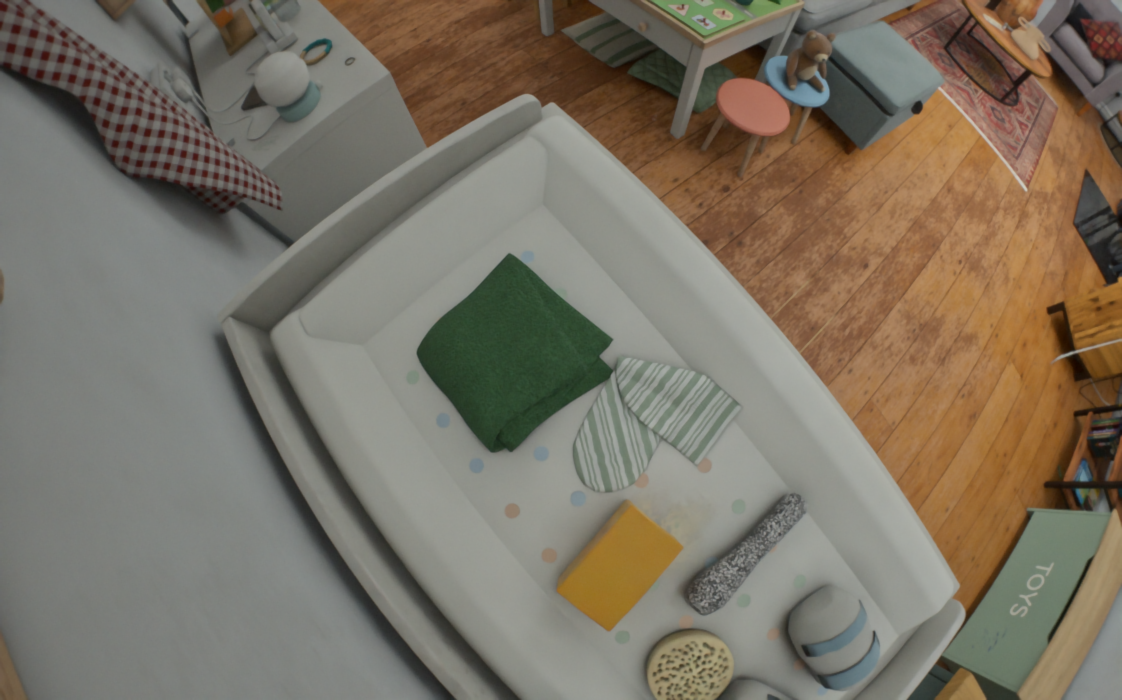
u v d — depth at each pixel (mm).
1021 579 986
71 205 206
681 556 380
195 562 196
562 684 333
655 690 335
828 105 1400
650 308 425
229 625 187
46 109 178
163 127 324
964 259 1430
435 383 406
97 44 290
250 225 670
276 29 644
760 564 378
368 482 367
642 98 1554
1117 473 856
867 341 1352
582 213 437
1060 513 1008
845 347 1348
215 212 541
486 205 434
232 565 226
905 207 1472
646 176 1474
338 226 413
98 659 89
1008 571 1075
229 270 496
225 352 385
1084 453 1117
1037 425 1278
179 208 425
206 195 495
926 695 401
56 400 142
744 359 395
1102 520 783
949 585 339
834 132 1541
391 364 418
